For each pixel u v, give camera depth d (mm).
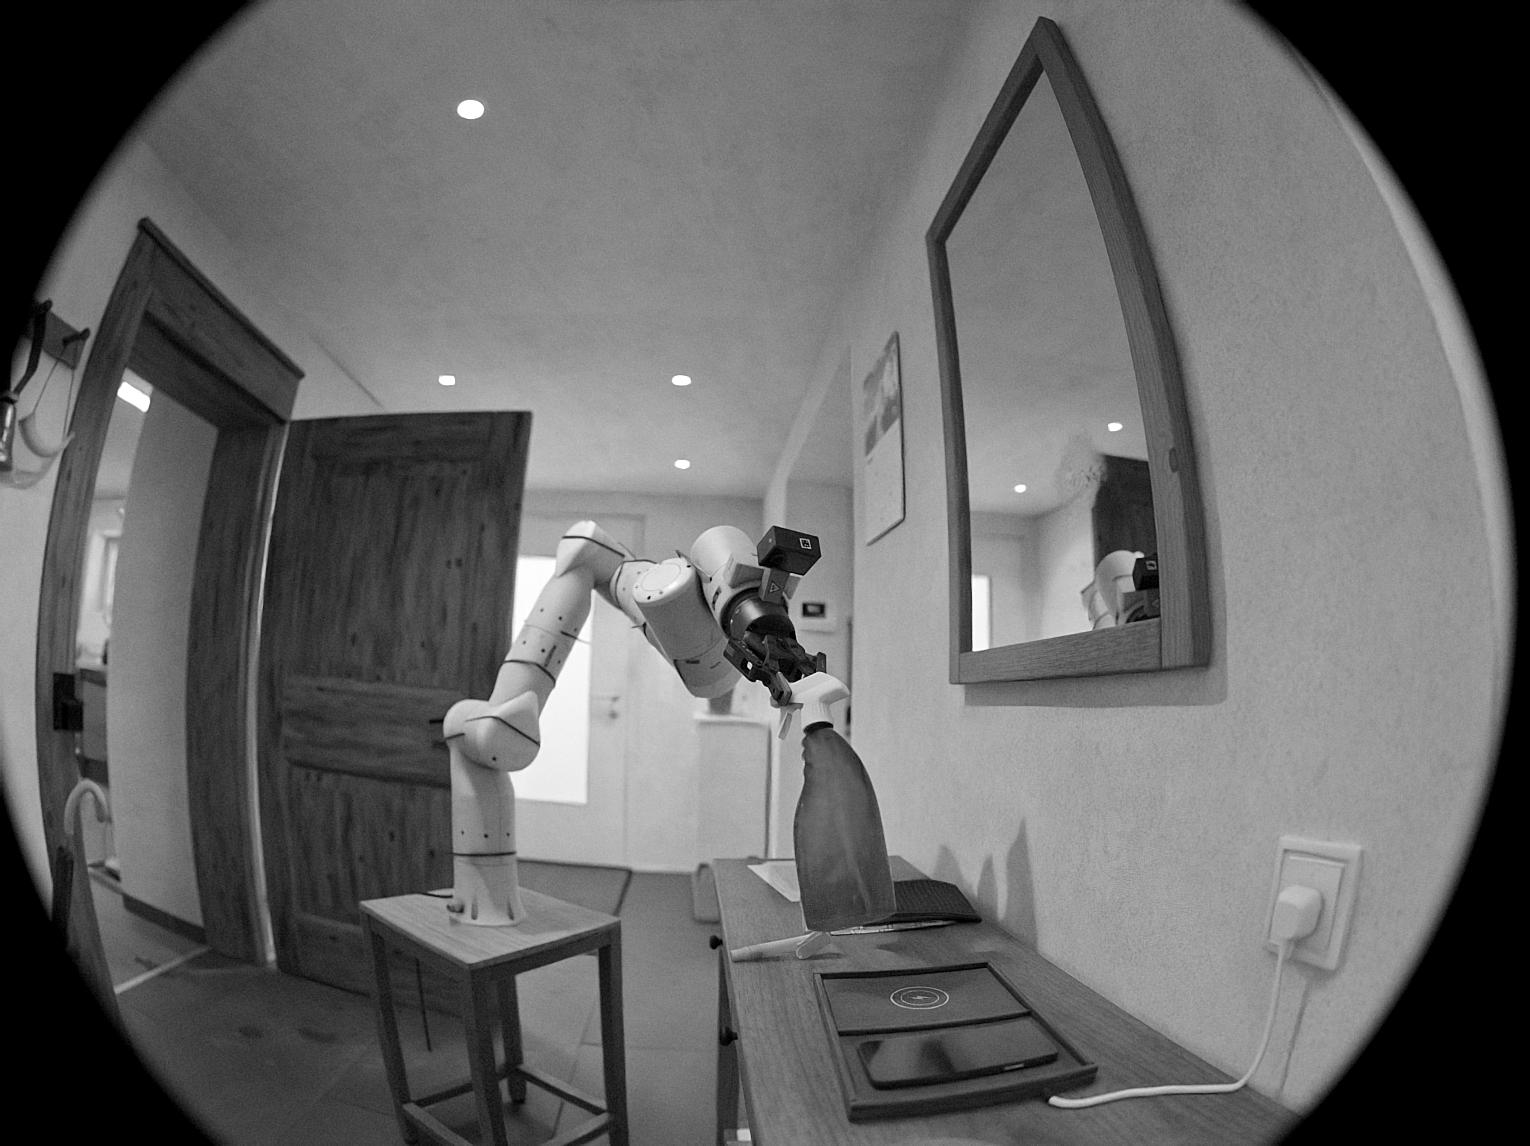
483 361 2490
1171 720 530
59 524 930
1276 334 380
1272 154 327
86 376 953
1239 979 363
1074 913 643
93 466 1040
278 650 1886
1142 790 561
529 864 3884
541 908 1294
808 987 631
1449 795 209
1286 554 391
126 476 3487
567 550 1327
